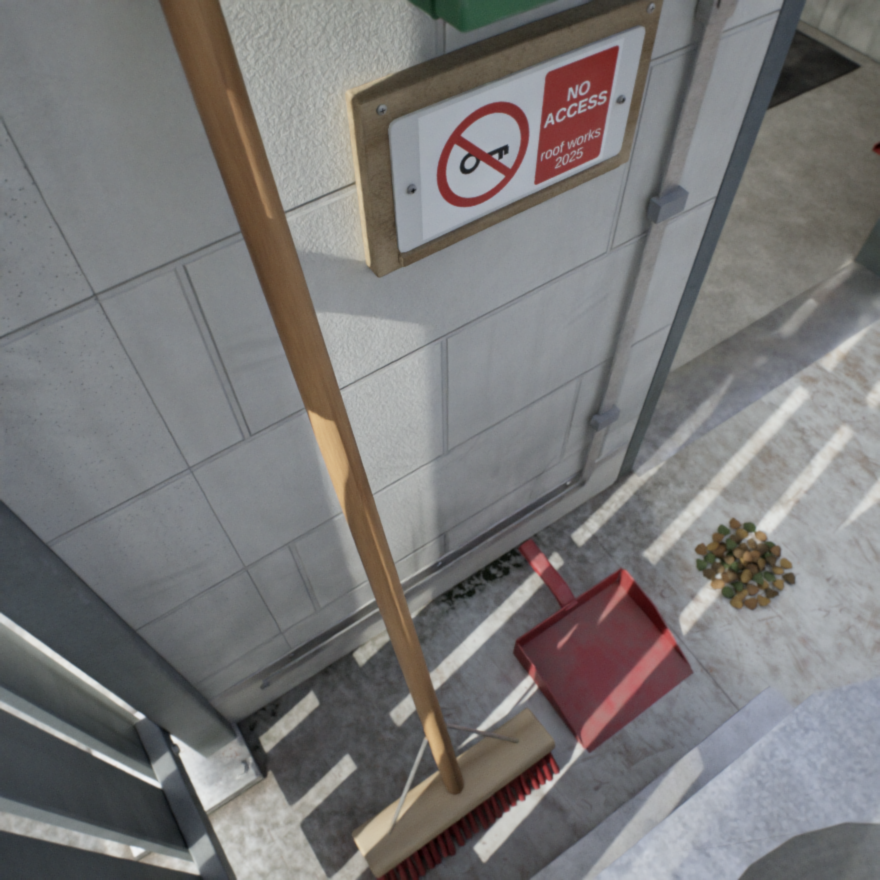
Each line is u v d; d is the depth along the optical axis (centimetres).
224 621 94.2
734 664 125.6
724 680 124.2
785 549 137.3
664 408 154.7
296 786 116.0
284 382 68.2
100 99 41.4
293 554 92.2
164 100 43.6
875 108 215.0
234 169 38.9
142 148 44.9
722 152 83.2
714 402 155.4
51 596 65.6
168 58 42.0
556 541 139.0
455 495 107.4
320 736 120.2
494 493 115.1
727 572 132.9
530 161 62.0
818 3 235.5
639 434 134.6
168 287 53.4
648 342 108.3
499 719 121.4
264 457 74.6
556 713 121.7
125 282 51.0
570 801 114.3
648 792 83.5
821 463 147.5
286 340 47.2
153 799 89.5
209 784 114.7
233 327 59.8
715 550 136.2
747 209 189.9
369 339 70.9
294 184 53.3
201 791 114.2
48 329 50.0
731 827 57.5
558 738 119.5
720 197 90.2
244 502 78.1
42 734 66.9
